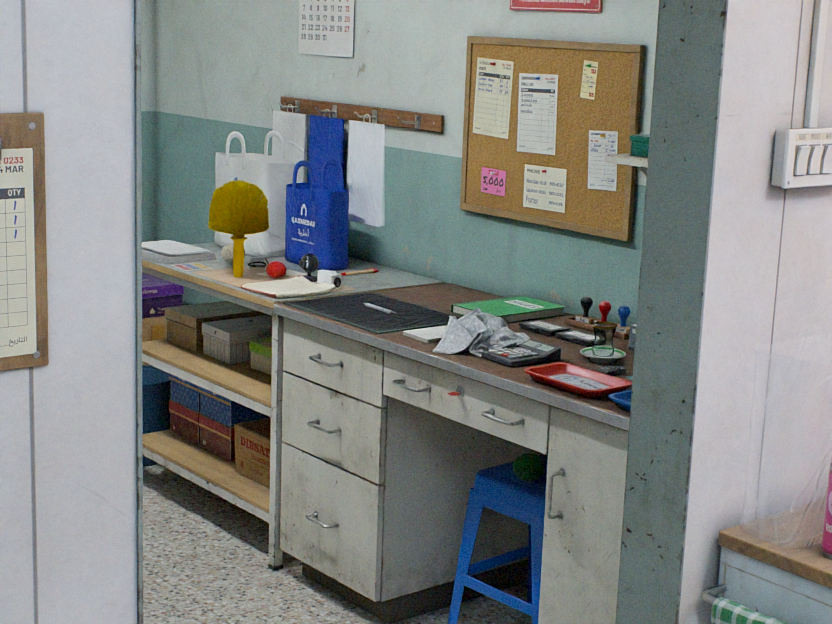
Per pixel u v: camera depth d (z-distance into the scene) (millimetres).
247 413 4355
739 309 2182
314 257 4046
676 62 2105
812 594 2116
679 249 2137
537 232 3826
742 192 2133
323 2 4470
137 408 1531
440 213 4137
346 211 4230
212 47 5031
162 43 5306
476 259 4033
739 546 2203
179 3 5179
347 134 4454
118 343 1505
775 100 2143
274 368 3843
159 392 4761
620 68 3510
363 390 3507
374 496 3517
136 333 1515
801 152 2145
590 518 2927
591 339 3391
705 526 2229
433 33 4078
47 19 1389
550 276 3804
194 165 5214
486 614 3717
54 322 1454
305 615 3669
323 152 4479
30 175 1402
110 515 1538
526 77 3773
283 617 3652
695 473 2187
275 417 3864
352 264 4369
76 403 1487
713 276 2126
